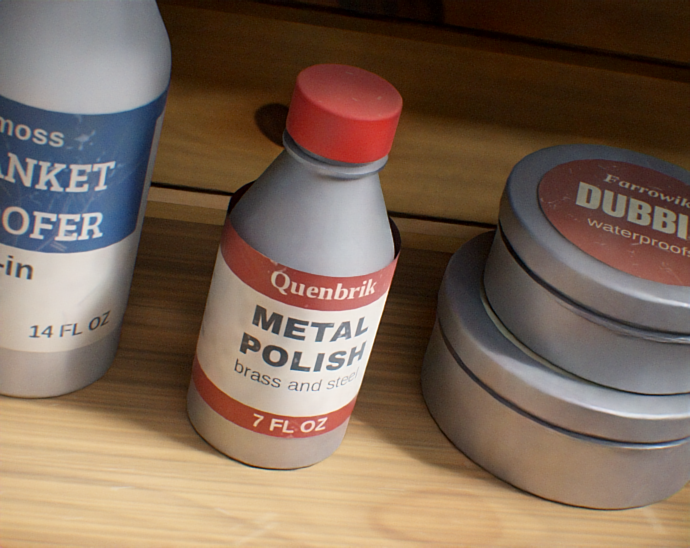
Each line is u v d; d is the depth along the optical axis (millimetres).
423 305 676
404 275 690
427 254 707
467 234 718
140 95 523
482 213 711
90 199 533
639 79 683
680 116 696
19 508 531
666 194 615
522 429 583
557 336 575
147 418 581
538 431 580
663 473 594
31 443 557
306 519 558
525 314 582
